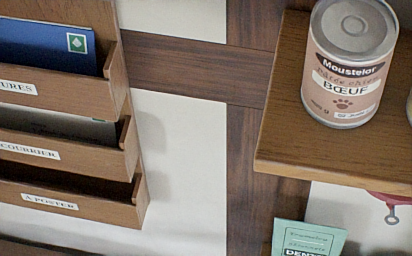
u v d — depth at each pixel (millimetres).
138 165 1186
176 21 895
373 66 681
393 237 1246
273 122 767
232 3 847
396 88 784
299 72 795
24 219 1496
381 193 1054
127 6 889
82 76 924
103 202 1205
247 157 1119
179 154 1154
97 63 979
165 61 963
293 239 1197
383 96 779
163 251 1483
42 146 1089
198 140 1109
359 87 704
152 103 1052
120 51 949
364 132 760
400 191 742
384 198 1060
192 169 1185
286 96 781
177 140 1121
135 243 1478
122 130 1057
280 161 746
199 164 1167
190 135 1102
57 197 1225
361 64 674
